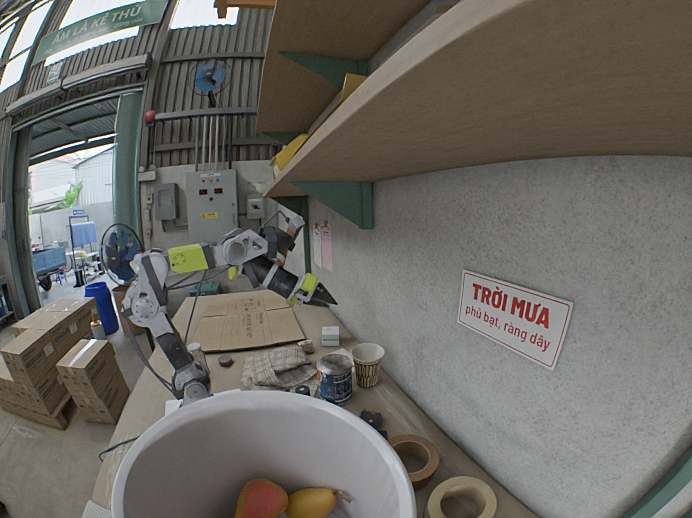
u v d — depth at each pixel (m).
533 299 0.267
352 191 0.671
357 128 0.188
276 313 1.076
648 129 0.069
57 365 0.726
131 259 1.157
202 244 0.403
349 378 0.549
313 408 0.248
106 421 0.878
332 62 0.590
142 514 0.080
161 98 2.310
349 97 0.158
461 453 0.358
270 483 0.238
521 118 0.130
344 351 0.802
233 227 2.680
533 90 0.089
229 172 2.569
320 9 0.374
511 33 0.053
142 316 0.315
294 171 0.423
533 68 0.070
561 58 0.055
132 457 0.122
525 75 0.077
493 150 0.234
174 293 2.686
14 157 1.342
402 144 0.241
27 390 0.477
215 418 0.232
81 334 1.256
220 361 0.682
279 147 3.029
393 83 0.109
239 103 2.756
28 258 1.762
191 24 2.204
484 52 0.069
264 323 0.972
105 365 1.061
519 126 0.146
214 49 2.429
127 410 0.395
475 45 0.066
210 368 0.663
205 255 0.393
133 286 0.318
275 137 1.311
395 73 0.104
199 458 0.204
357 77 0.158
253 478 0.257
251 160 2.926
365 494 0.203
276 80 0.701
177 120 2.465
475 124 0.159
